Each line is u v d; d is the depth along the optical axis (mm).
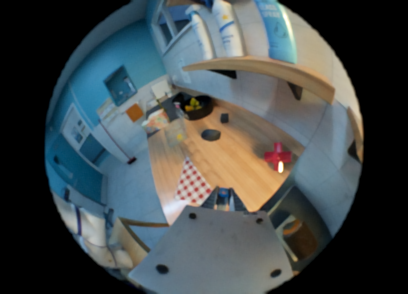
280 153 277
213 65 194
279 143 282
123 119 1511
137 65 1084
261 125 441
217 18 97
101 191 1341
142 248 216
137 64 1072
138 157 1998
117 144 1680
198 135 544
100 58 500
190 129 598
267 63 91
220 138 488
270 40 76
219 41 301
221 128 532
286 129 325
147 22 486
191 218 60
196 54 513
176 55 741
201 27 159
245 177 333
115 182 1681
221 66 176
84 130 1537
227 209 278
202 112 606
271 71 95
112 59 702
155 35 706
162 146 569
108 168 2144
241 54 164
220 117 555
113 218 1045
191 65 272
